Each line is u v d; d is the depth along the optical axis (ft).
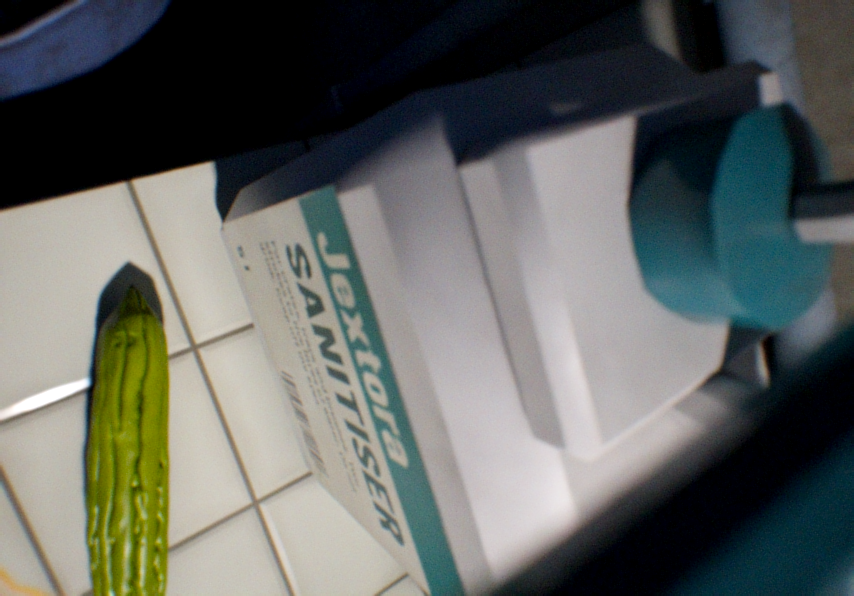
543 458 0.455
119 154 2.472
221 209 1.046
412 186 0.420
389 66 1.153
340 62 1.591
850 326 0.166
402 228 0.430
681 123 0.430
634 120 0.404
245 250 0.862
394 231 0.432
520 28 0.993
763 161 0.357
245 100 2.425
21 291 0.897
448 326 0.443
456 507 0.511
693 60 0.721
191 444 1.031
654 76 0.528
